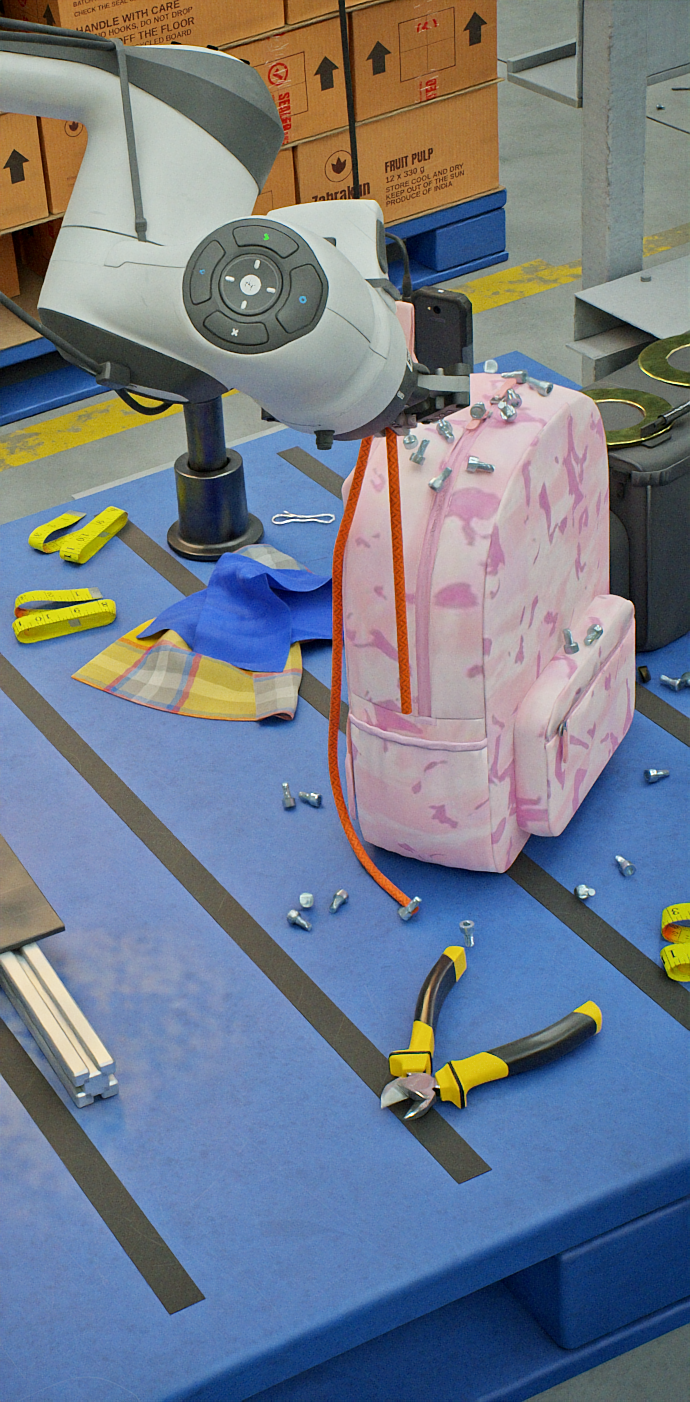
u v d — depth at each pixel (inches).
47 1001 64.28
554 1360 59.66
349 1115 60.65
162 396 50.95
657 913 65.81
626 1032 62.01
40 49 49.68
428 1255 56.49
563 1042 61.02
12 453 158.69
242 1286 56.37
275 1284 56.30
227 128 49.20
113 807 73.12
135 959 66.86
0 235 163.97
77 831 72.34
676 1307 60.69
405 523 63.26
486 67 166.49
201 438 83.71
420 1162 59.00
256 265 46.83
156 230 49.09
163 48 49.83
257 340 46.78
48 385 165.14
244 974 65.73
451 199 170.04
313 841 70.42
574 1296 58.73
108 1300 56.53
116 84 49.61
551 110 198.50
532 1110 60.05
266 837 70.87
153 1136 60.87
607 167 106.26
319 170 164.37
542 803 66.45
